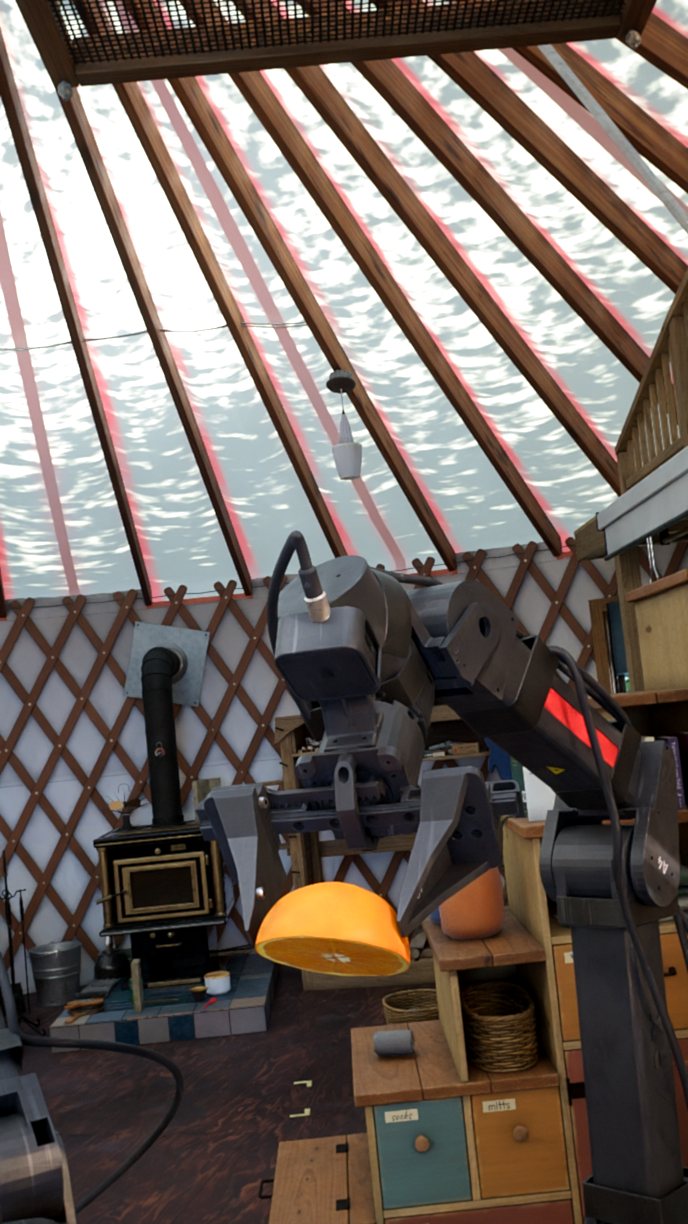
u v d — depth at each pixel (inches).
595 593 259.56
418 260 184.05
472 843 23.32
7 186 170.16
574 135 156.42
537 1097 107.18
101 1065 204.35
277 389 217.23
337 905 20.82
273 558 273.29
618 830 31.19
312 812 24.35
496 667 29.06
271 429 227.61
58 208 175.55
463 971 129.30
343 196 174.47
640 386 195.60
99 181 166.29
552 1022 107.81
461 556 271.78
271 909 21.71
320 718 26.53
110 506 247.73
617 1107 32.73
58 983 252.27
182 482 241.41
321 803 24.30
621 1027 32.74
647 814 33.01
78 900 273.34
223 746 278.04
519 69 147.87
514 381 210.18
